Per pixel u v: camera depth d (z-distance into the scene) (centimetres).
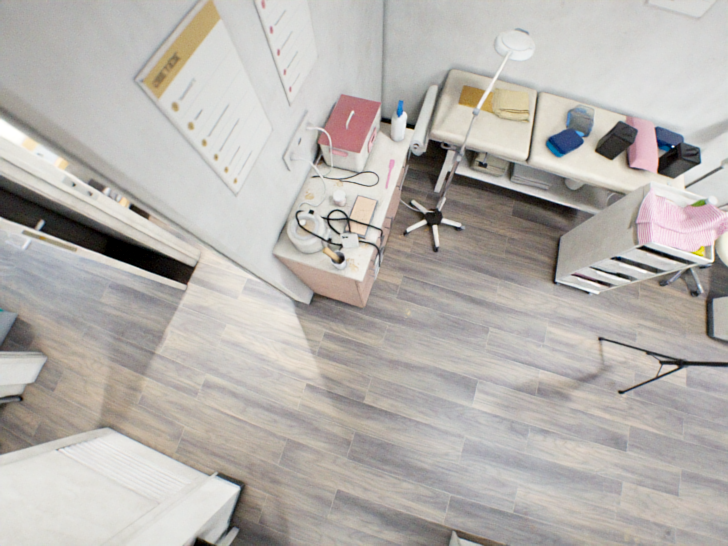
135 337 199.2
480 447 177.0
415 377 190.1
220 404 186.1
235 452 177.6
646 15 122.3
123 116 46.3
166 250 182.0
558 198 199.6
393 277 209.9
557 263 204.3
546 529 162.4
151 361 194.3
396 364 192.7
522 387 187.0
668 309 200.1
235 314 203.5
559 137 155.9
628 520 162.2
